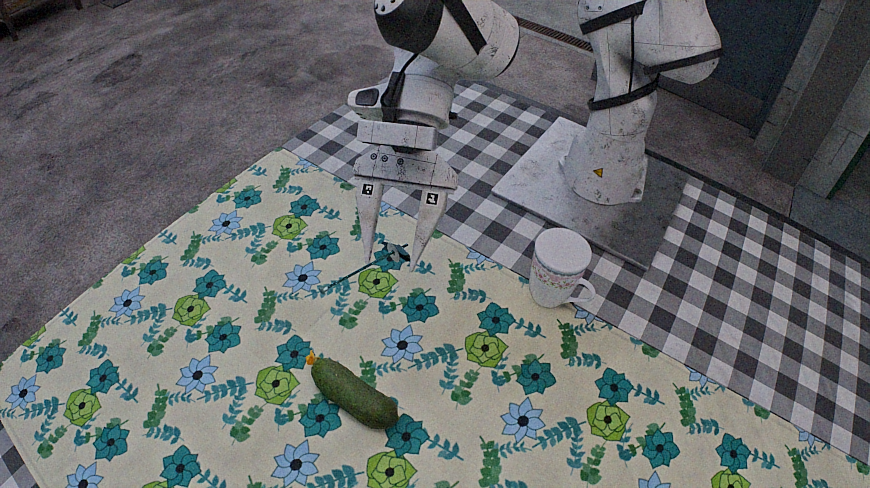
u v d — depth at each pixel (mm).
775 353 714
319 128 1086
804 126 2021
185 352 700
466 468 603
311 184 959
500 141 1068
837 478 561
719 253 863
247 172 981
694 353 719
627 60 770
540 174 981
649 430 634
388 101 561
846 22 1633
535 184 960
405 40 498
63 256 1798
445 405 663
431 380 689
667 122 2546
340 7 3449
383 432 634
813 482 562
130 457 583
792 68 2066
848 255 871
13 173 2161
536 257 711
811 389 665
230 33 3169
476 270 825
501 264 836
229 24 3277
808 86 1907
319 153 1026
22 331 1543
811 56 1967
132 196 2047
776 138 2198
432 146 551
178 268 809
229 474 582
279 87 2658
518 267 832
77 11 3701
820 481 561
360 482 587
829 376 679
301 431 630
